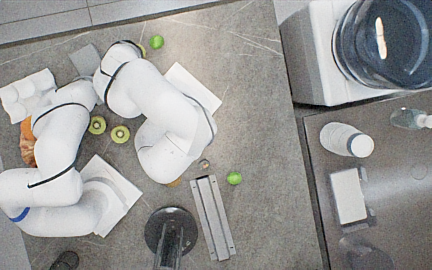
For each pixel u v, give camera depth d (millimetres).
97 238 1386
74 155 902
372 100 1506
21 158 1343
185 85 1270
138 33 1327
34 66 1316
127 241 1394
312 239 1436
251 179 1400
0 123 1327
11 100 1313
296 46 1531
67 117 945
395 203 1452
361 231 1455
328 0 1298
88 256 1390
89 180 1307
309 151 1416
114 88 926
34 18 2168
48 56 1316
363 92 1333
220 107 1368
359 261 1466
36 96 1306
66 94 1048
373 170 1435
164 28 1330
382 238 1463
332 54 1306
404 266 1479
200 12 1333
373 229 1457
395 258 1473
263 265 1434
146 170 909
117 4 2188
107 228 1376
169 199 1389
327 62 1315
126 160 1366
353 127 1311
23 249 2288
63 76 1325
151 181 1378
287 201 1416
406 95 1416
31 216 1040
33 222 1055
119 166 1366
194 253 1413
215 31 1342
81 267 1393
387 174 1440
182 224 1365
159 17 1327
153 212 1375
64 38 1313
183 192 1389
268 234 1423
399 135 1428
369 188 1441
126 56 974
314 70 1381
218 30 1342
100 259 1394
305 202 1420
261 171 1399
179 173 910
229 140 1381
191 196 1392
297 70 1588
